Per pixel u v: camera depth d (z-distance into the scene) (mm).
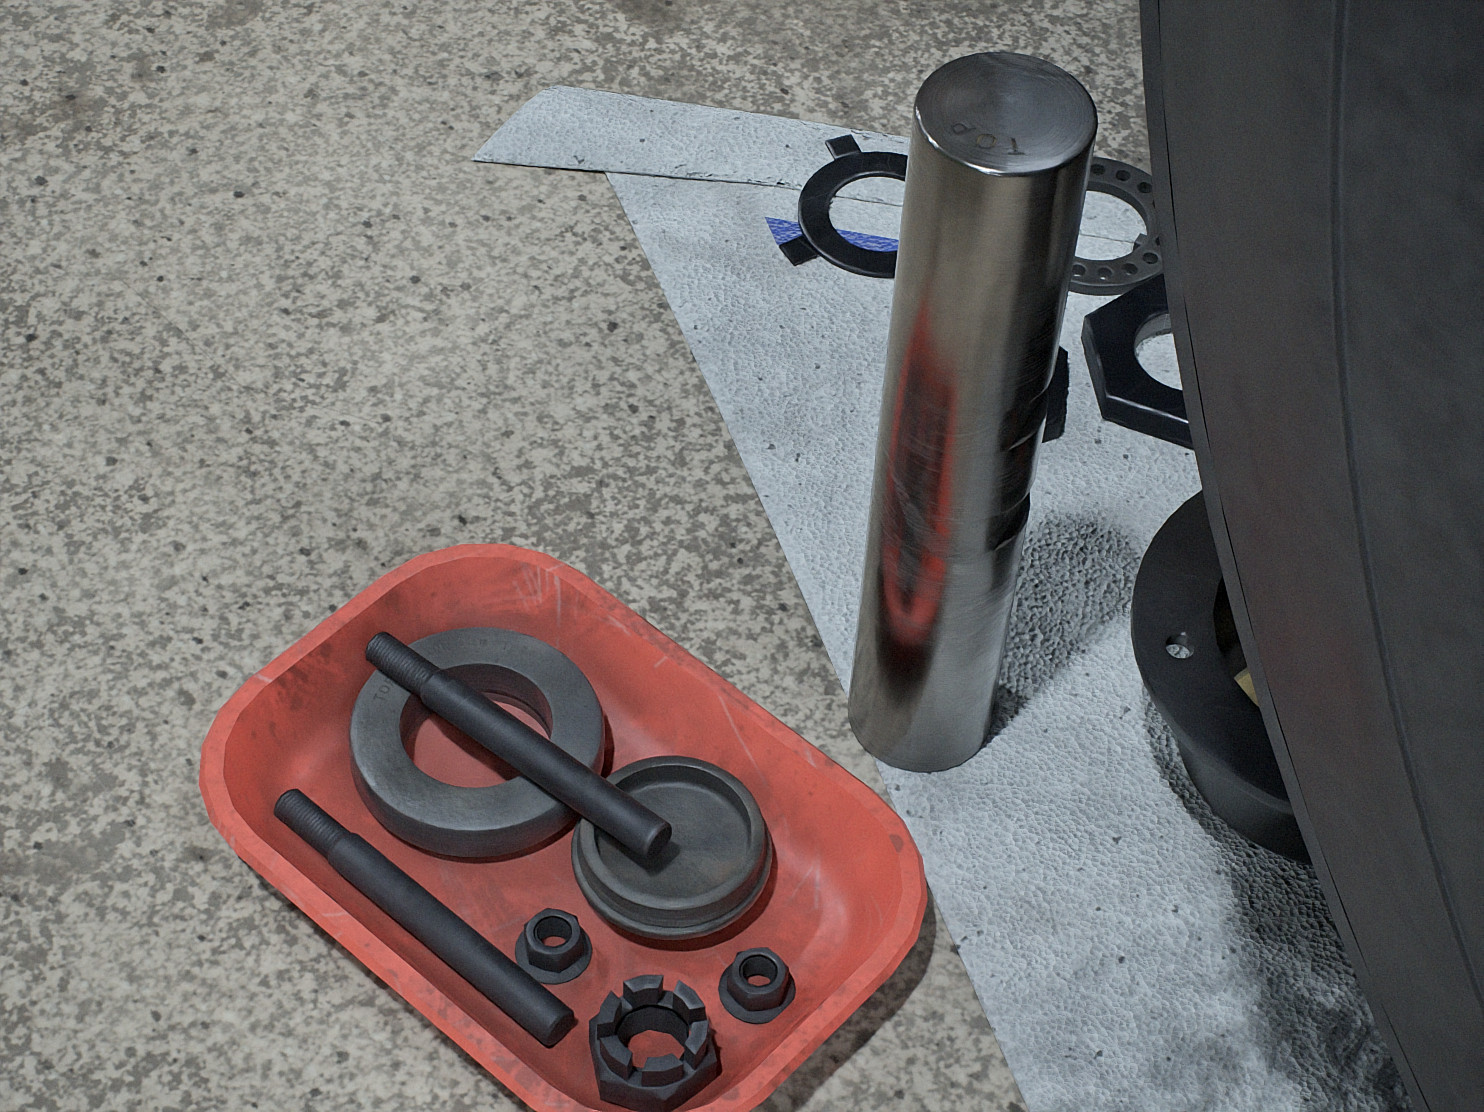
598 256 1024
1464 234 447
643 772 851
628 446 967
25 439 958
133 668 899
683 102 1075
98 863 852
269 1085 808
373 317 1000
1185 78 513
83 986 826
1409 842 553
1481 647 496
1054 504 956
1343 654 542
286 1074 810
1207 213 526
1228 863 867
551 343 996
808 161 1054
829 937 841
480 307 1005
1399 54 441
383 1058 815
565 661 878
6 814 862
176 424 965
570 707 867
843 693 904
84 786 870
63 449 956
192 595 918
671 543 940
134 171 1042
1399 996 612
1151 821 875
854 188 1047
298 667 867
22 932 836
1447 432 475
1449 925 555
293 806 852
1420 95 441
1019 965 841
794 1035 790
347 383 980
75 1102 802
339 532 938
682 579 931
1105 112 1084
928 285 727
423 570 891
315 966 833
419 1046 817
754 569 934
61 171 1041
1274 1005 835
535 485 954
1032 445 778
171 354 985
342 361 986
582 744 859
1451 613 500
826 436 971
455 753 878
